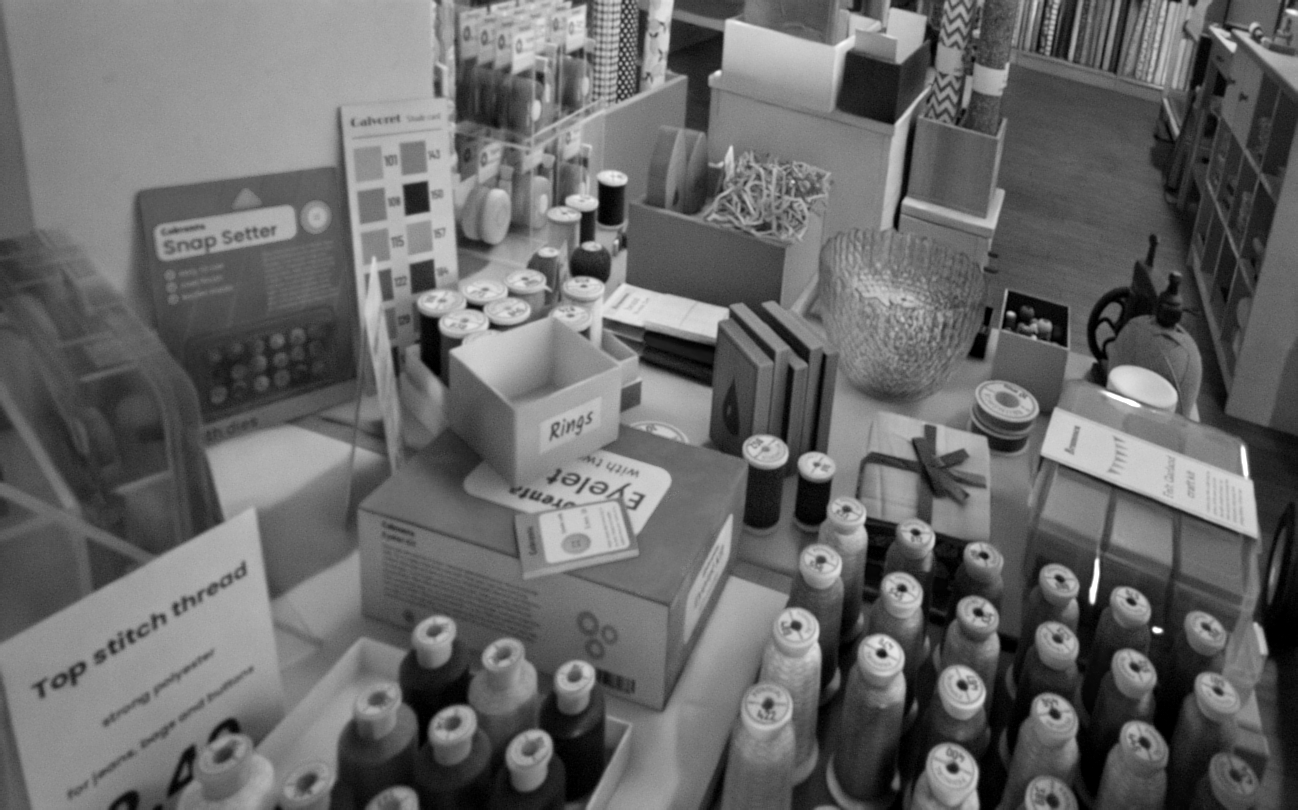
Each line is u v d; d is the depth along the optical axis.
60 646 0.393
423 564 0.556
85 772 0.408
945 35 1.886
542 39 1.053
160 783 0.438
